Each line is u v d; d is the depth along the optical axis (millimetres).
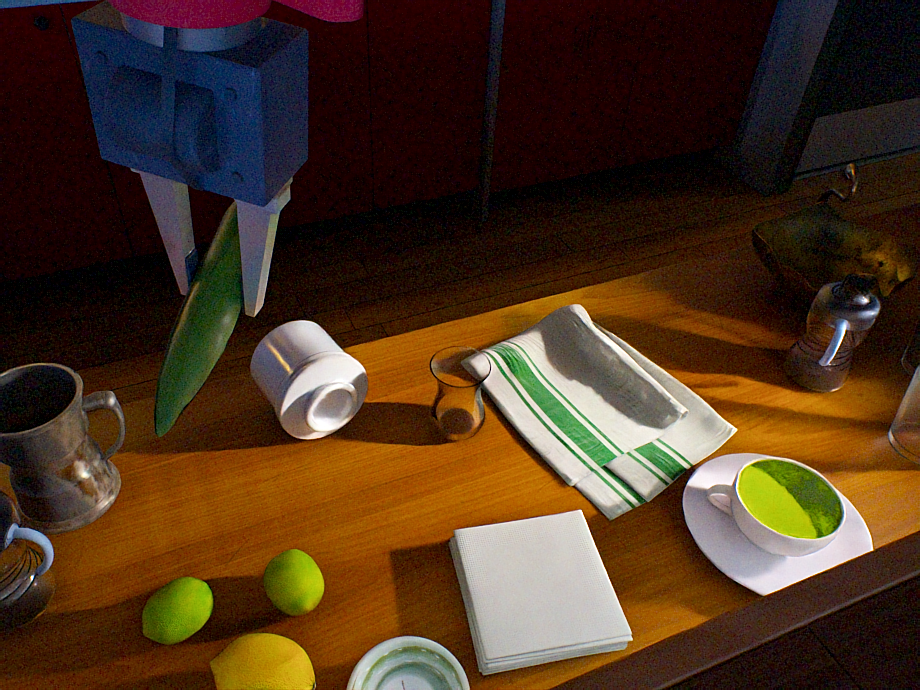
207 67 352
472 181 2562
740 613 356
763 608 358
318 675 618
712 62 2609
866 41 2627
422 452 797
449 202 2680
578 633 626
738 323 972
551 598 649
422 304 2280
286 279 2360
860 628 352
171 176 402
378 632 646
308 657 591
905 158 3061
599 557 681
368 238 2545
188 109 355
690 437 817
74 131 1964
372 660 609
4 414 694
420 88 2272
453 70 2278
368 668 606
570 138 2570
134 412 832
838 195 971
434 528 726
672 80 2589
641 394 845
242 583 678
